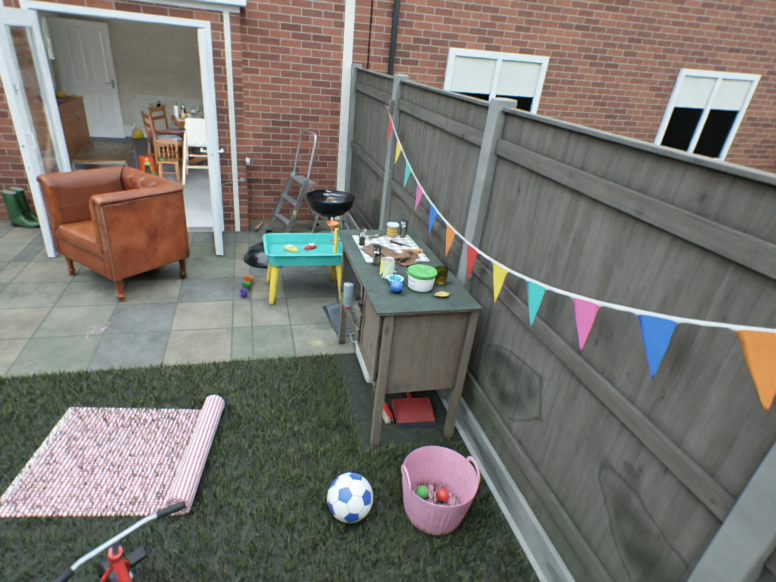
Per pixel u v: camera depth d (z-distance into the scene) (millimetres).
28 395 2849
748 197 1222
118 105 9169
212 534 2156
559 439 2006
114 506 2239
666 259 1461
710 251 1324
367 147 4995
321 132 5630
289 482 2425
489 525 2318
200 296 4081
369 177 4964
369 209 5007
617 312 1661
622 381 1652
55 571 1964
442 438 2813
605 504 1759
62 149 4633
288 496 2366
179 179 7232
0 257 4412
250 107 5326
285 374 3225
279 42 5098
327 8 5057
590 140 1762
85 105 9050
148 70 9233
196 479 2309
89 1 4250
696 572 1352
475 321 2448
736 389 1270
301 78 5310
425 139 3374
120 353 3280
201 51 3993
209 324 3699
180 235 4102
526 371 2226
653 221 1476
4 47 3725
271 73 5217
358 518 2183
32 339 3340
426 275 2448
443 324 2446
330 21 5119
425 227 3435
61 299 3846
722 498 1297
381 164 4498
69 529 2126
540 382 2121
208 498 2319
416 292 2485
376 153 4663
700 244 1327
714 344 1323
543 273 2070
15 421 2654
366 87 4858
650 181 1510
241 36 4992
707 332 1341
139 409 2794
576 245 1855
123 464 2455
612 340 1690
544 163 1999
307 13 5035
